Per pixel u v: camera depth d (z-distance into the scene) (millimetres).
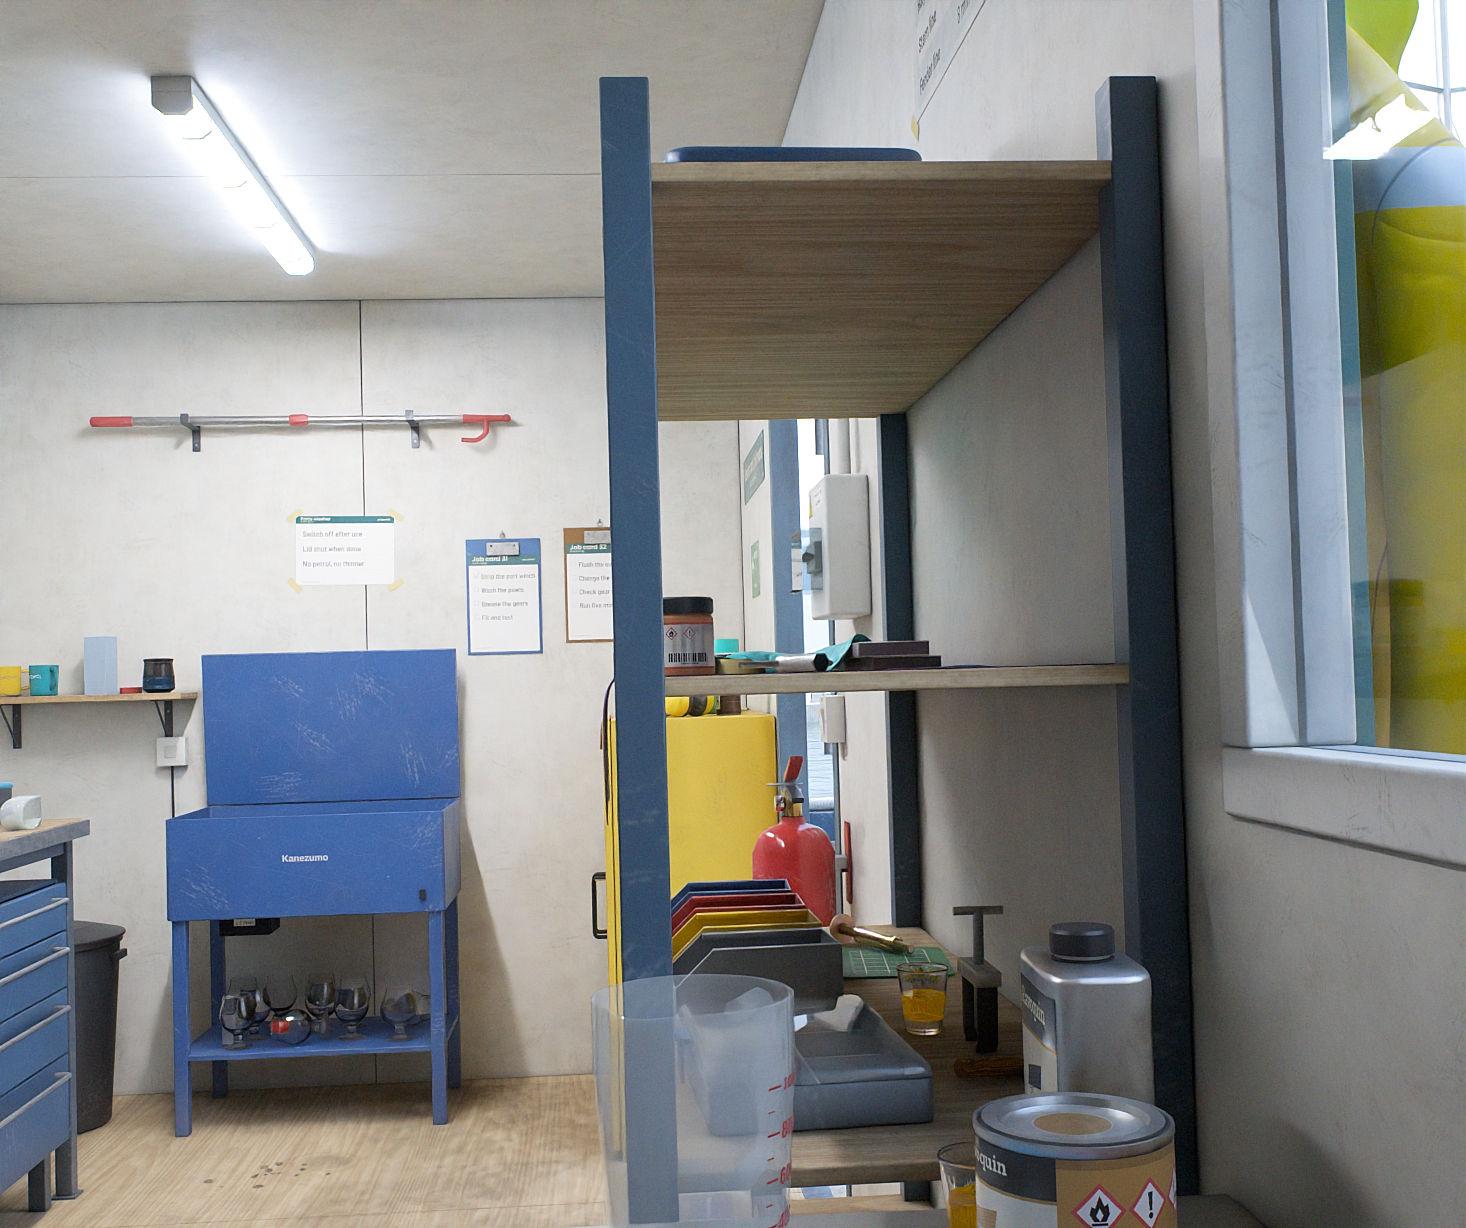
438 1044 4256
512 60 2979
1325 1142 890
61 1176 3715
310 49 2901
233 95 3115
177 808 4699
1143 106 1110
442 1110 4251
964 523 1766
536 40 2889
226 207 3834
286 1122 4316
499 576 4783
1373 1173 834
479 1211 3543
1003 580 1595
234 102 3152
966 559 1761
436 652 4686
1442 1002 759
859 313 1502
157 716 4704
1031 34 1440
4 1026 3311
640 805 1070
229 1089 4682
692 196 1123
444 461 4788
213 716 4650
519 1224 3450
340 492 4763
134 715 4700
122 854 4684
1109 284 1119
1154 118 1110
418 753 4698
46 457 4708
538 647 4784
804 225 1203
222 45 2872
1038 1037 928
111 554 4711
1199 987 1080
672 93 3169
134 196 3729
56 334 4722
